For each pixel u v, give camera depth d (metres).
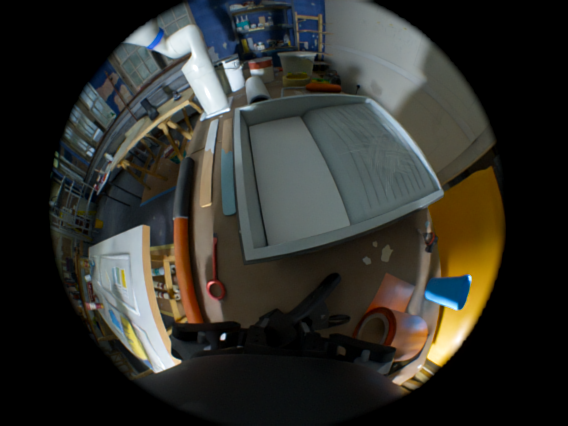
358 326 0.125
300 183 0.201
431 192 0.128
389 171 0.163
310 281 0.169
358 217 0.168
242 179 0.154
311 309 0.118
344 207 0.181
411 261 0.148
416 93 0.379
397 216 0.116
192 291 0.160
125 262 0.251
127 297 0.201
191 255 0.199
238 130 0.188
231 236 0.203
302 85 0.333
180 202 0.202
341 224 0.174
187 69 0.160
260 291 0.171
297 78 0.326
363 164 0.179
